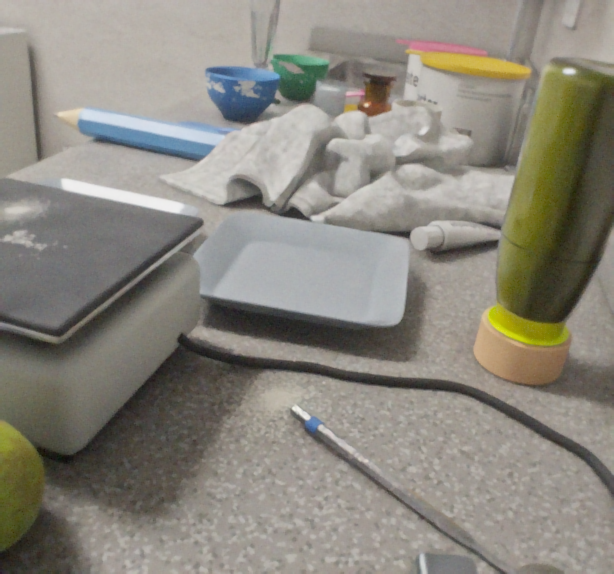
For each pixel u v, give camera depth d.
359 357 0.425
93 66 1.961
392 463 0.338
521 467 0.345
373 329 0.459
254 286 0.481
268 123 0.776
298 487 0.315
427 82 0.868
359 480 0.324
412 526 0.300
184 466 0.319
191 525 0.287
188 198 0.649
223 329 0.437
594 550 0.298
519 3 1.348
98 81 1.979
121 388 0.326
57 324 0.265
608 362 0.454
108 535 0.276
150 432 0.338
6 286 0.287
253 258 0.523
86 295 0.288
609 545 0.302
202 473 0.316
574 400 0.407
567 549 0.297
